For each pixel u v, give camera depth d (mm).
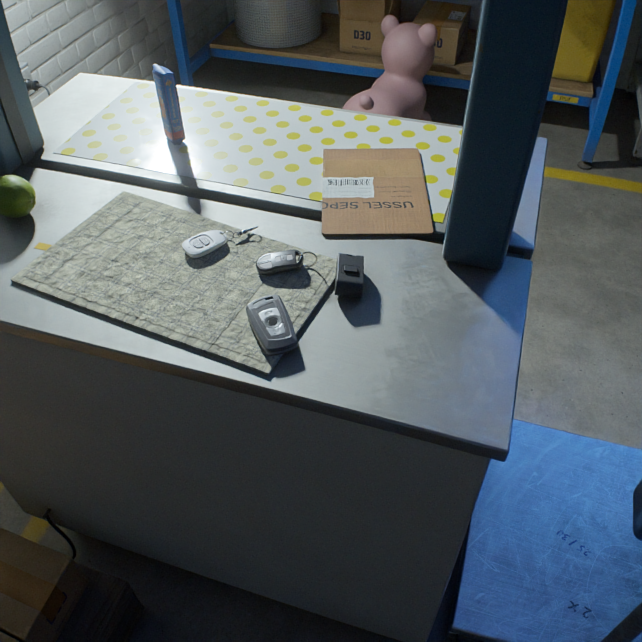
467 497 685
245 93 2833
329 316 698
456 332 678
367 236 800
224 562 1077
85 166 927
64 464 994
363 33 2576
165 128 956
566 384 1630
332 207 838
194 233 802
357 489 751
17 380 836
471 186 674
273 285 730
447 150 943
